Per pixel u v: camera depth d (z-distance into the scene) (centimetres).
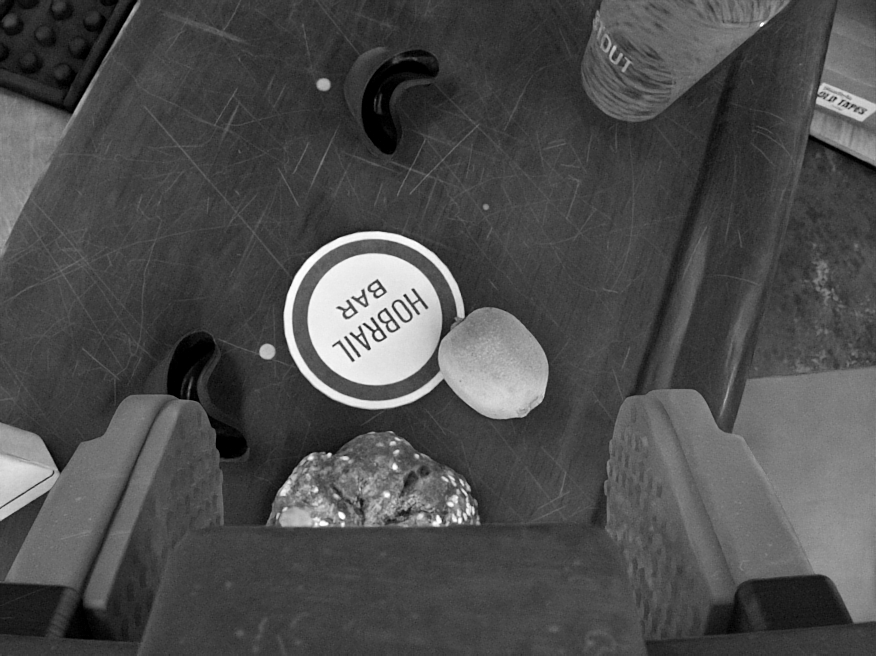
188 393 41.0
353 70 45.5
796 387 67.5
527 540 5.8
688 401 12.4
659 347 46.5
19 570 9.3
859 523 65.7
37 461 37.9
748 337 46.1
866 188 174.8
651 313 47.7
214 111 47.0
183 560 5.7
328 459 42.5
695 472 10.9
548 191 48.5
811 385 67.7
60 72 47.6
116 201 45.2
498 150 48.6
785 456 66.1
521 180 48.4
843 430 67.3
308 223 46.3
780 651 7.5
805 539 64.9
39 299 43.6
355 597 5.4
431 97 48.8
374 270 46.0
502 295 46.8
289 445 43.7
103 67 46.8
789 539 9.8
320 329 44.9
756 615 8.7
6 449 34.5
